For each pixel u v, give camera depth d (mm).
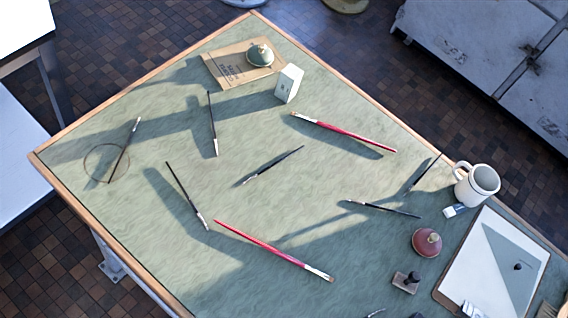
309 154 1110
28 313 1560
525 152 2441
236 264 940
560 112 2249
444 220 1092
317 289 947
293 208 1030
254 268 943
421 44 2579
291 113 1156
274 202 1028
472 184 1063
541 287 1052
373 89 2435
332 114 1185
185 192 989
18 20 970
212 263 931
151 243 925
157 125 1066
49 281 1633
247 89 1171
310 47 2498
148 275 892
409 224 1068
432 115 2429
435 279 1010
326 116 1178
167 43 2315
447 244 1061
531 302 1023
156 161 1020
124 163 1001
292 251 978
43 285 1621
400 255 1023
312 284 950
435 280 1008
